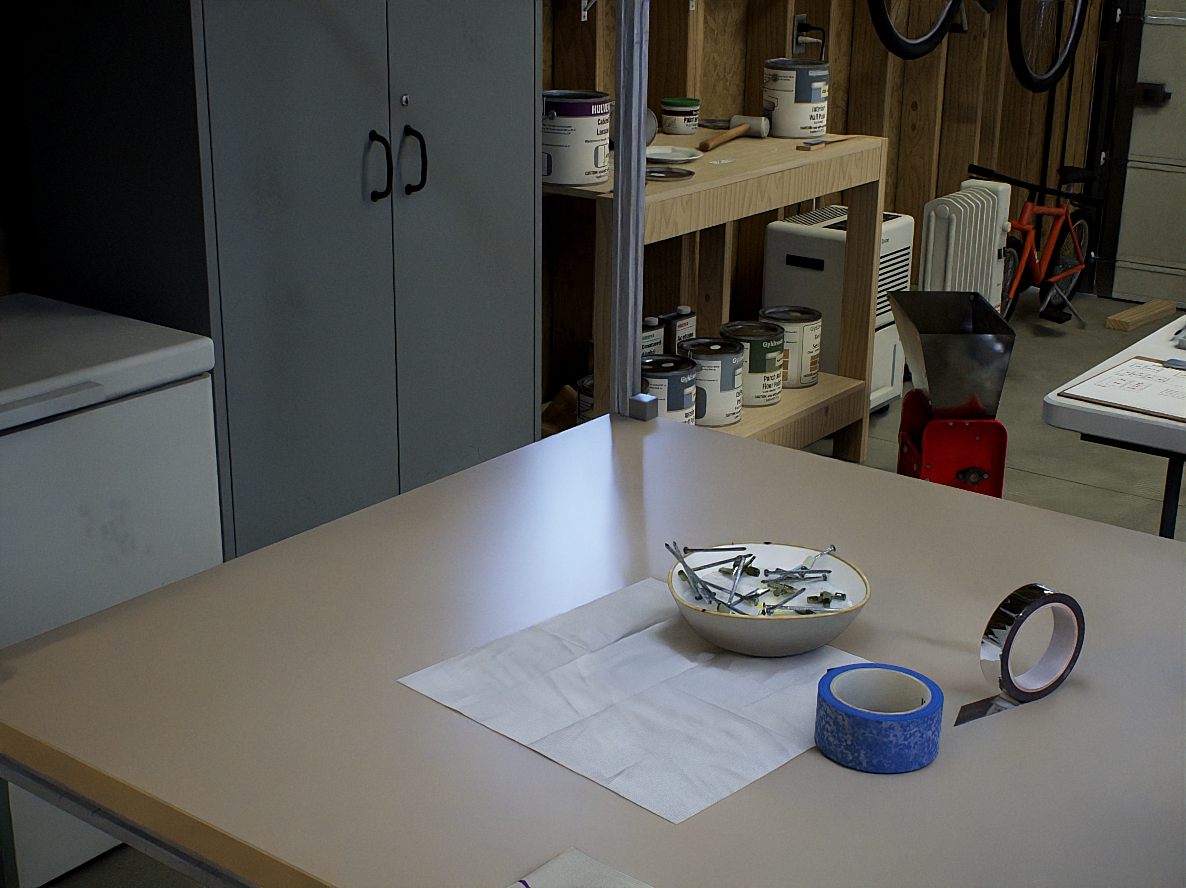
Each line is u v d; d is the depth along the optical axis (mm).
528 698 1461
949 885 1200
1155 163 6369
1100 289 6612
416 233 3212
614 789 1317
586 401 3893
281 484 3058
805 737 1401
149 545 2700
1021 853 1241
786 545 1654
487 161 3336
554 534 1826
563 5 4334
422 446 3355
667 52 4681
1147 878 1212
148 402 2638
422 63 3129
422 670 1510
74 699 1450
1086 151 6549
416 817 1277
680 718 1429
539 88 3420
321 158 2972
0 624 2499
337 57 2953
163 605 1637
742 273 5350
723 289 4857
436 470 3405
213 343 2858
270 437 3011
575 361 4613
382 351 3203
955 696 1477
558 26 4360
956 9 5277
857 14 5617
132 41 2779
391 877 1201
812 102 4395
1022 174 6704
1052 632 1605
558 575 1719
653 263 4893
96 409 2561
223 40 2742
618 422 2200
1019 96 6619
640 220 2151
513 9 3305
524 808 1291
